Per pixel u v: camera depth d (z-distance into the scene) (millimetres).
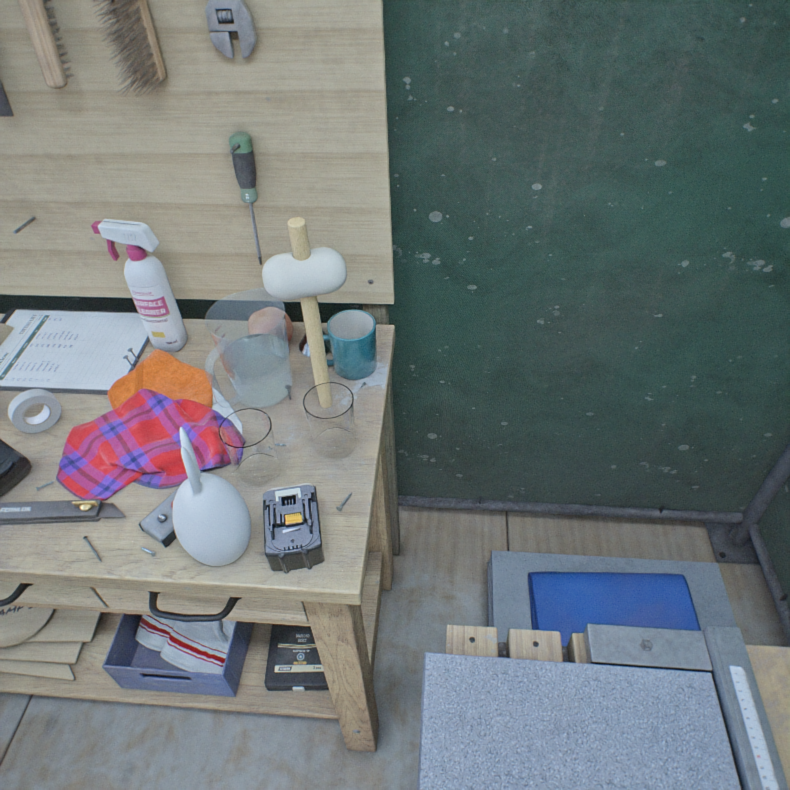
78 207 1069
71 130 972
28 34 876
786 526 1571
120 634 1374
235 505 804
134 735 1530
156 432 1008
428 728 734
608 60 958
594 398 1473
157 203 1051
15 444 1022
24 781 1469
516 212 1155
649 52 944
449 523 1915
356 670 1122
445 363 1438
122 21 823
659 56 947
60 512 904
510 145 1067
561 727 730
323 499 926
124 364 1140
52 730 1544
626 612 1573
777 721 754
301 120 930
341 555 861
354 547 869
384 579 1723
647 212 1128
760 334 1301
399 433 1627
